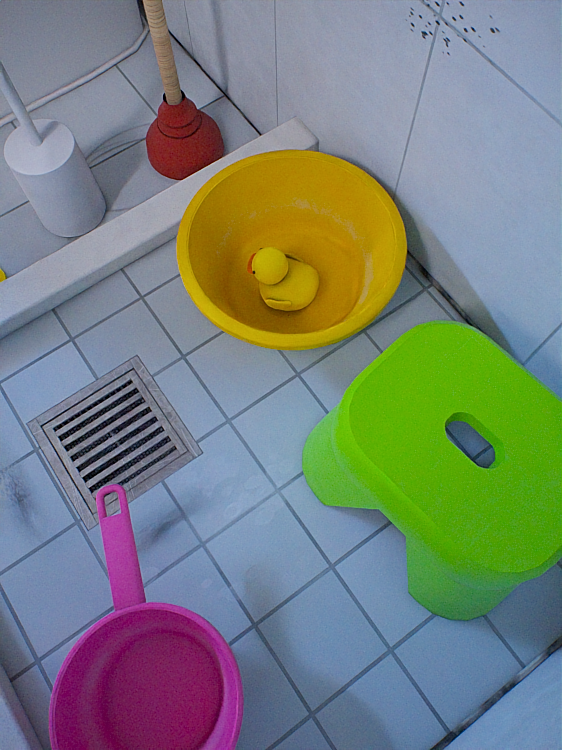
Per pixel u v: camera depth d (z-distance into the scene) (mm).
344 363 740
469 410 543
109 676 613
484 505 512
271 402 723
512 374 553
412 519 517
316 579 650
